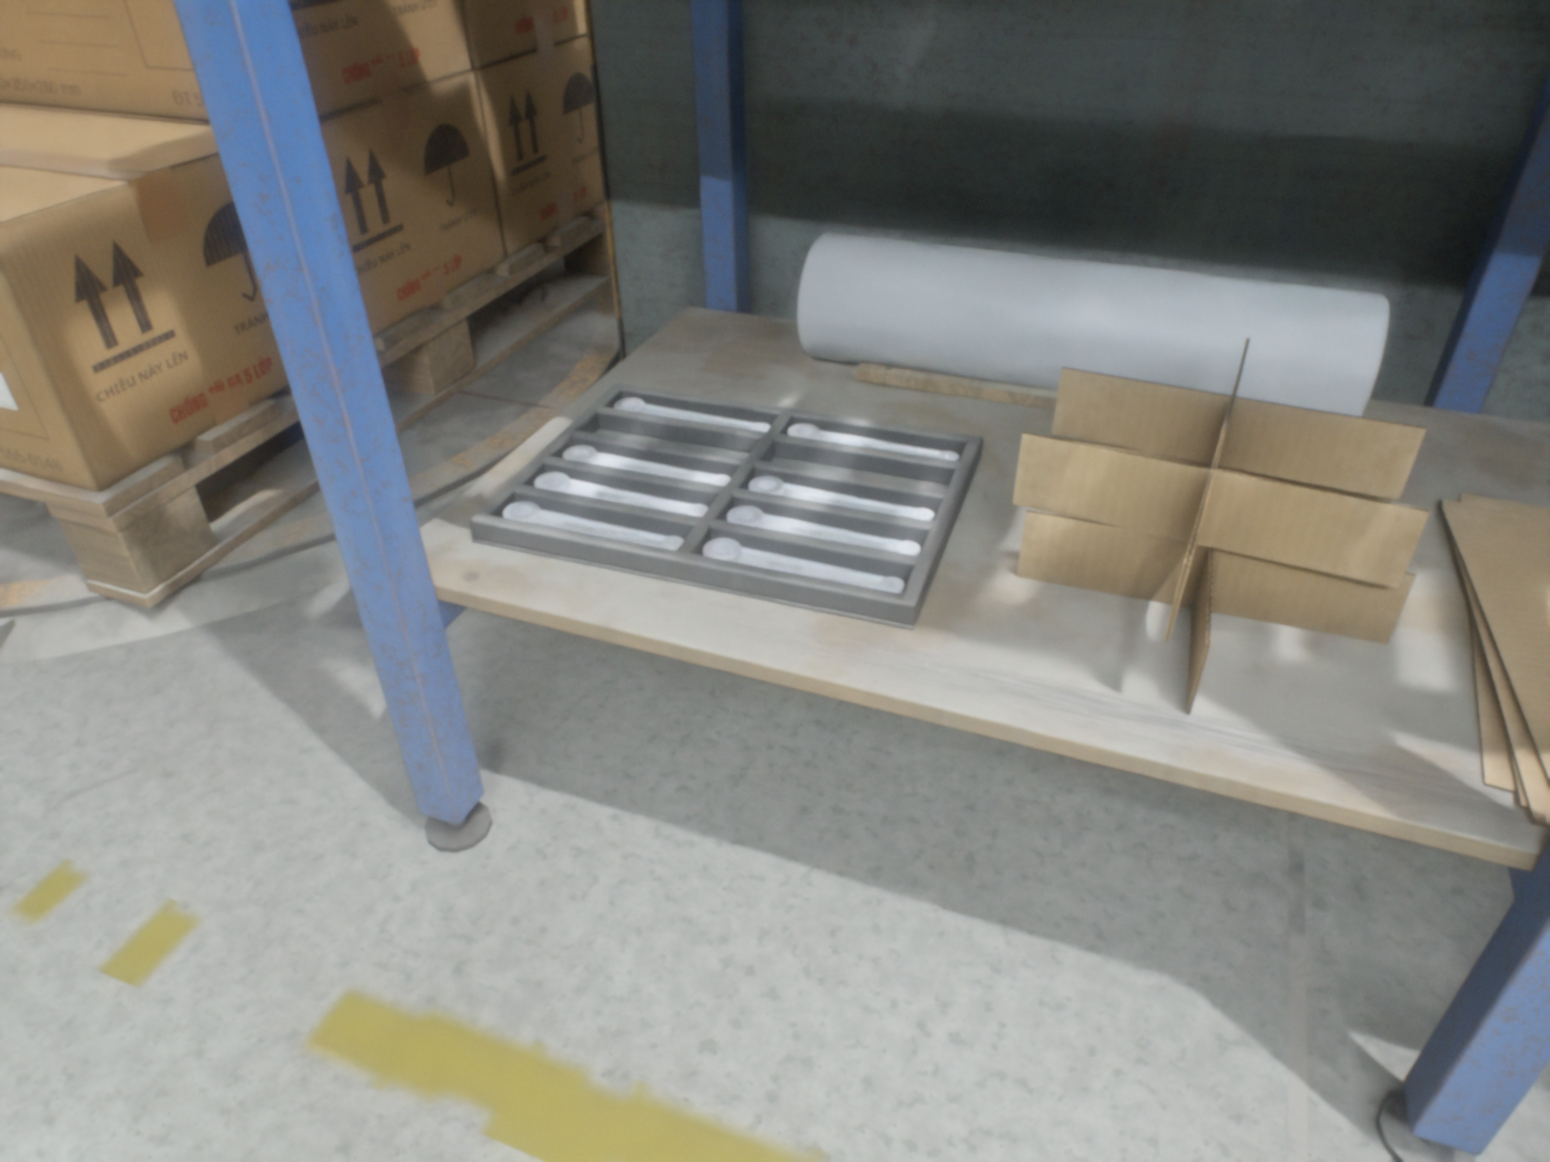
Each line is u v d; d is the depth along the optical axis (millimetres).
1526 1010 569
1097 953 798
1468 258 992
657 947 808
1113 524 723
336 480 687
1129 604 743
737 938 814
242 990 784
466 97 1425
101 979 793
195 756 981
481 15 1419
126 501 1058
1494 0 884
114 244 1007
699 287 1308
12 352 973
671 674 1065
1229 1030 746
